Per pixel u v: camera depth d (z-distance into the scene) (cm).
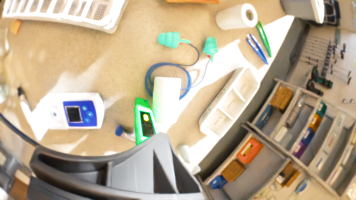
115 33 16.0
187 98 26.7
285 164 101.7
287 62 171.1
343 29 76.9
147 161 8.4
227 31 23.4
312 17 18.7
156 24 18.0
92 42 14.9
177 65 21.7
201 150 36.4
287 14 26.8
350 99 73.0
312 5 14.8
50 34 10.0
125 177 6.1
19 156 11.3
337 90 96.9
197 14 19.6
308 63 141.3
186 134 31.0
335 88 100.6
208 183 174.6
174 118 20.8
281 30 29.7
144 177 7.1
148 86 22.3
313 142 112.4
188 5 18.2
